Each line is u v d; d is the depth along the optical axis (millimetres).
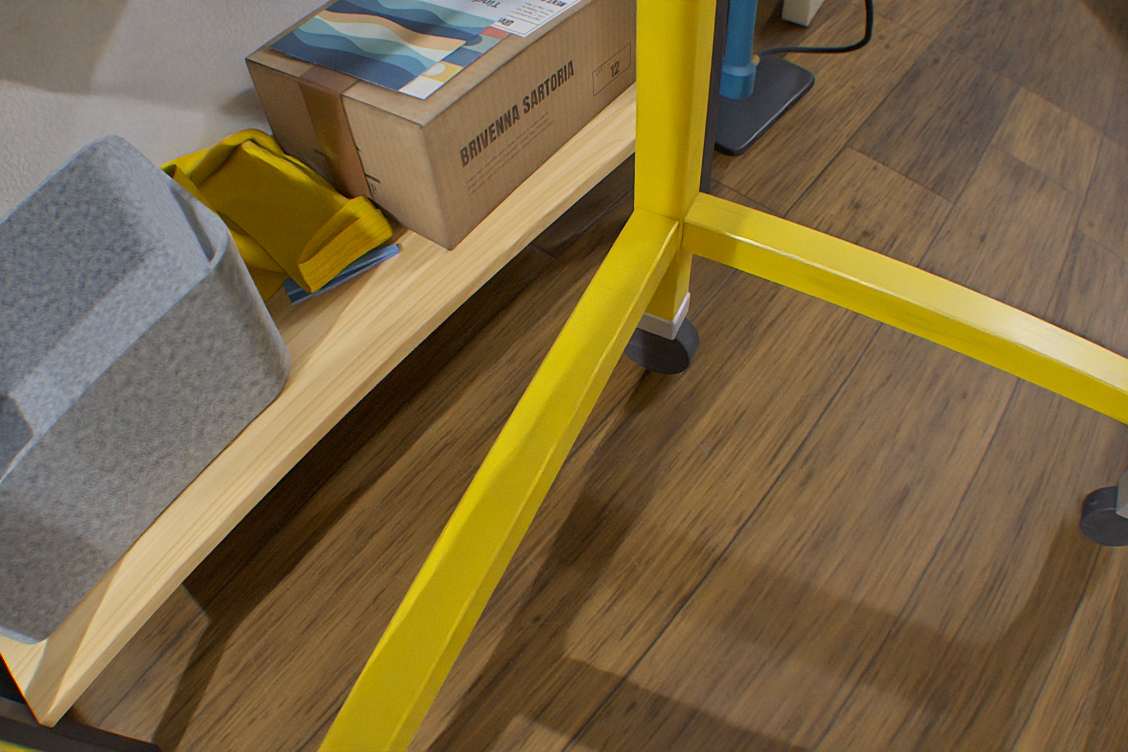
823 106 886
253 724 519
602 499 618
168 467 413
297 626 565
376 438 656
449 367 693
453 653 372
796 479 620
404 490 628
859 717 509
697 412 658
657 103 424
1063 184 813
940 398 654
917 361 677
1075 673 504
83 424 338
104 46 456
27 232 433
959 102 898
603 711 525
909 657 530
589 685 537
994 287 723
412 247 539
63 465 337
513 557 594
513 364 692
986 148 847
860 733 502
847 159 830
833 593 564
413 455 646
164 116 543
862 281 467
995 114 887
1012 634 530
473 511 393
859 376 671
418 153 458
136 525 411
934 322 461
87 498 363
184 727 514
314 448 653
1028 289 721
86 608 394
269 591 581
